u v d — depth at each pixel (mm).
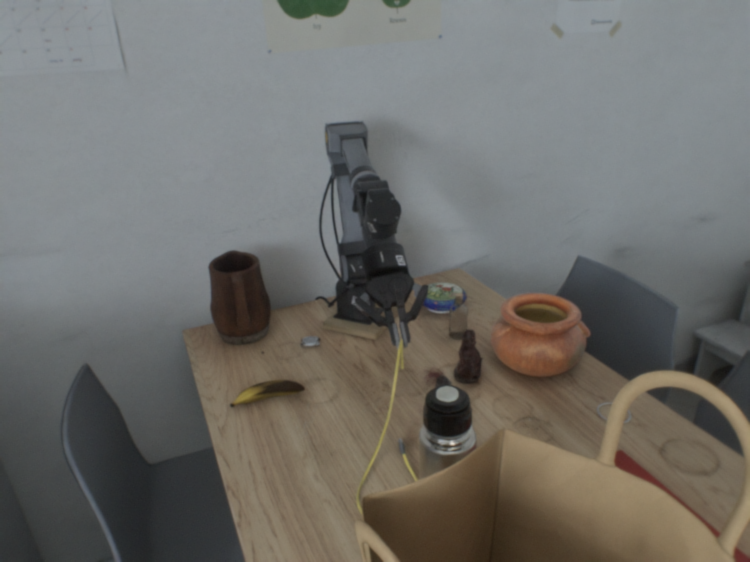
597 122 1643
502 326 1087
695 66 1713
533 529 501
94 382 1111
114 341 1316
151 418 1429
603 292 1427
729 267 2171
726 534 359
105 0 1059
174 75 1155
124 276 1269
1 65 1031
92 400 1087
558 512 477
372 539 271
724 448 908
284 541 779
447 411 620
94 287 1252
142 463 1238
